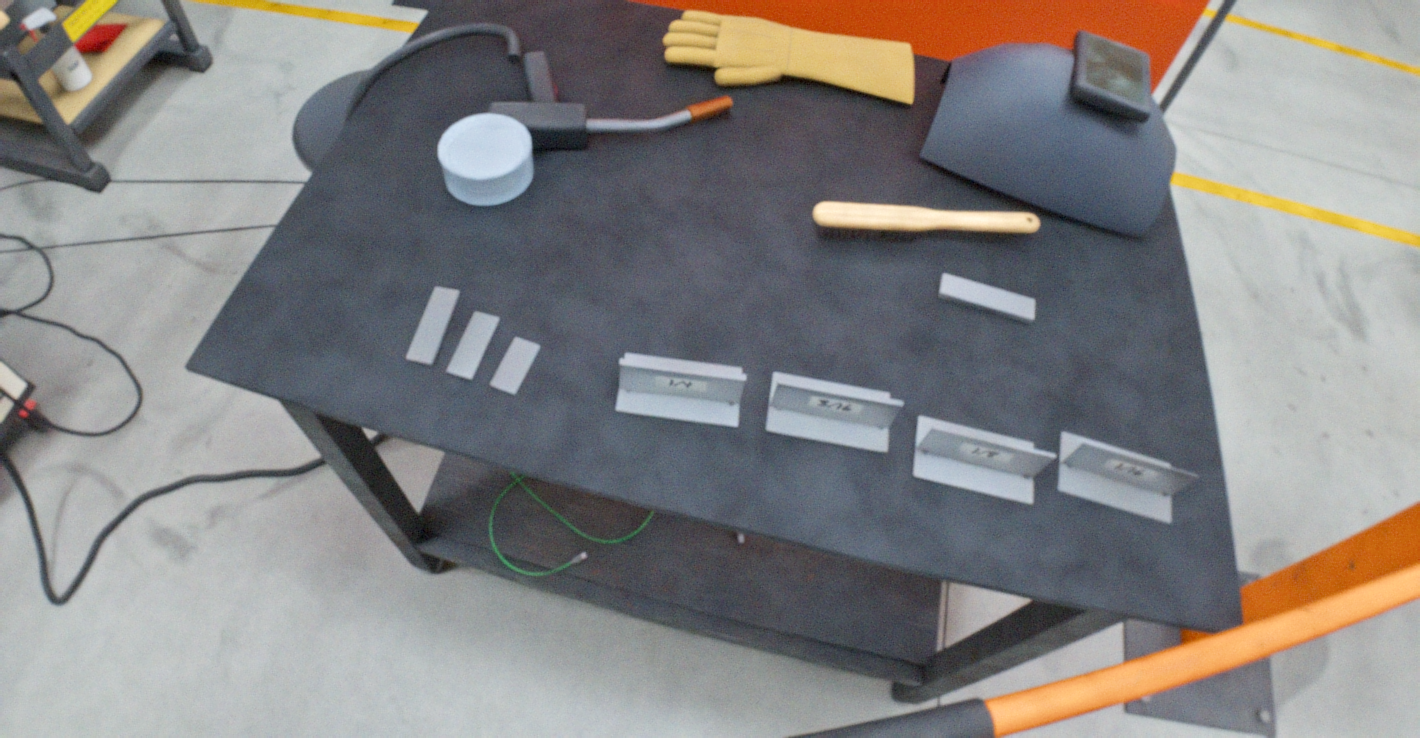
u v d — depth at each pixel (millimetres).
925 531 690
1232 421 1686
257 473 1606
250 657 1391
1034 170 888
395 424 756
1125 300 846
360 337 816
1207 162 2217
